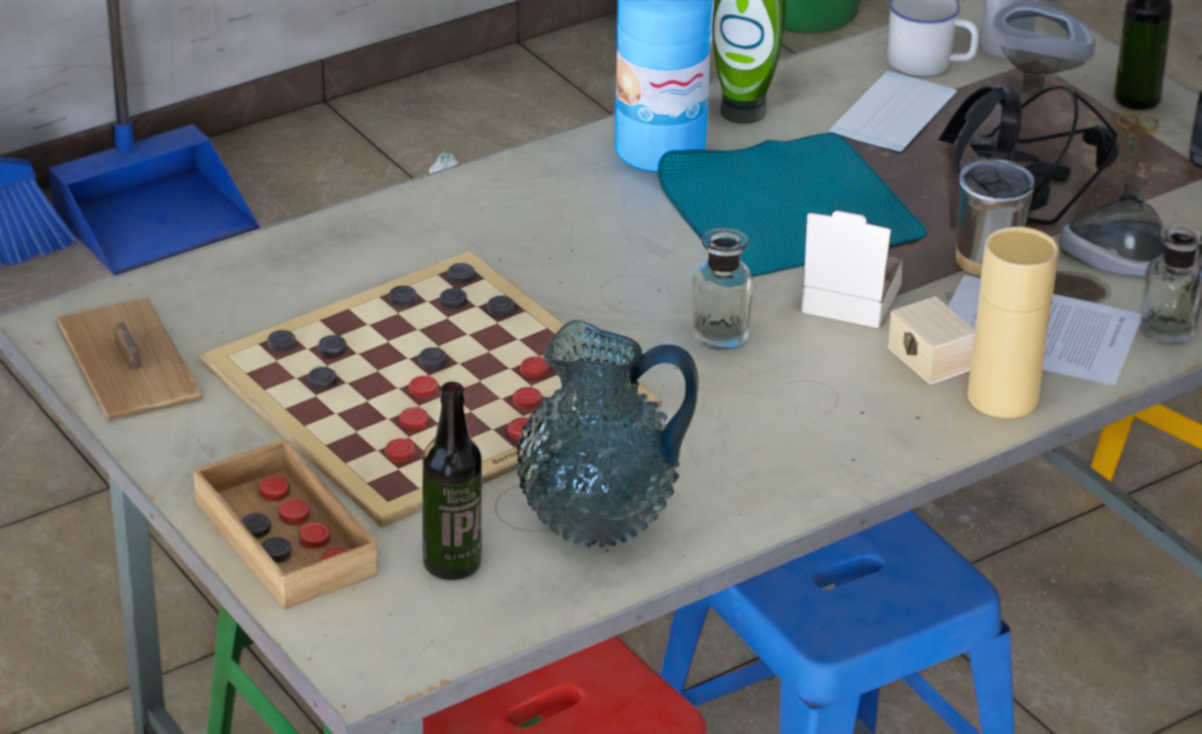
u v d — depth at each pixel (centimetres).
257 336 322.6
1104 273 337.9
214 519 296.6
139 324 324.1
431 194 349.0
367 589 289.4
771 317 329.3
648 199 349.0
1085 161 357.7
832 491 303.6
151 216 479.3
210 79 495.7
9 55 470.5
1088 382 320.2
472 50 524.2
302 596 286.9
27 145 481.3
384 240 340.7
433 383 314.5
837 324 328.4
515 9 525.1
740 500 302.1
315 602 287.6
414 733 290.1
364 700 276.2
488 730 315.6
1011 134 342.8
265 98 503.1
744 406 315.4
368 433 308.5
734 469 306.3
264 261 336.6
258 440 308.9
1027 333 308.1
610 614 287.0
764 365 321.7
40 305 328.5
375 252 338.6
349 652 281.7
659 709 318.8
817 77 373.4
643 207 347.5
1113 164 357.3
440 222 344.0
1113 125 364.9
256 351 320.3
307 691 278.4
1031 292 305.0
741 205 347.8
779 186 351.3
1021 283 304.2
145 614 348.2
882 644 328.1
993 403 313.7
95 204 482.0
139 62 485.6
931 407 315.9
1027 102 355.8
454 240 340.9
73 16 473.7
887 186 351.7
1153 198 351.3
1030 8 369.2
